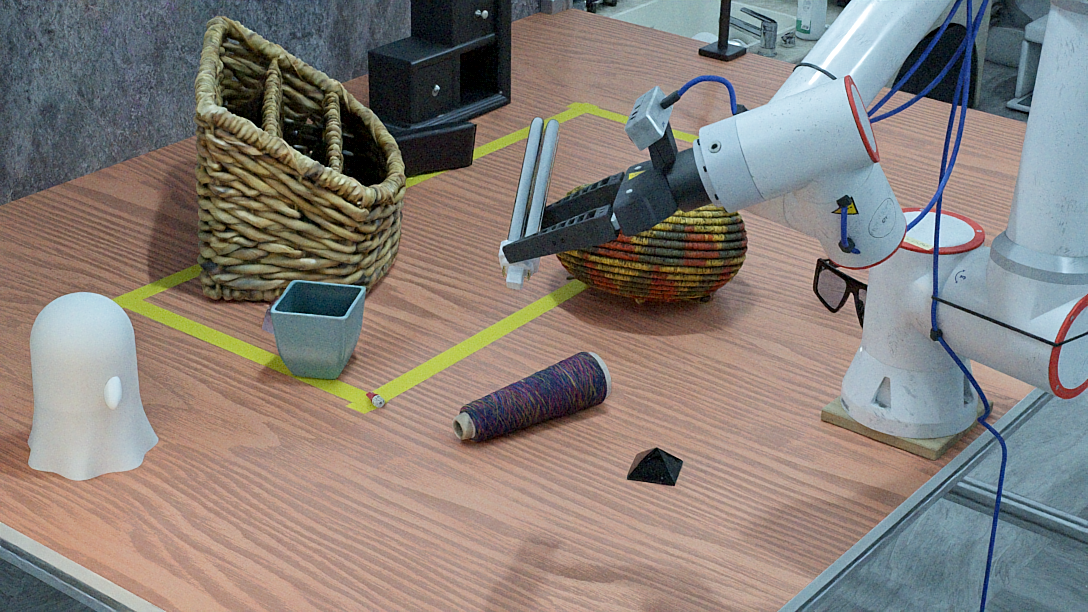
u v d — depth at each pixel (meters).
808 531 1.899
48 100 2.585
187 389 2.122
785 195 1.723
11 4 2.491
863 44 1.794
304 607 1.753
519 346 2.243
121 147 2.716
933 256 1.956
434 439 2.039
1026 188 1.887
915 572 3.381
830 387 2.176
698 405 2.127
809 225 1.715
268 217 2.274
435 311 2.320
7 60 2.511
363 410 2.091
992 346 1.933
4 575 3.280
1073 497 3.631
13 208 2.562
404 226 2.550
